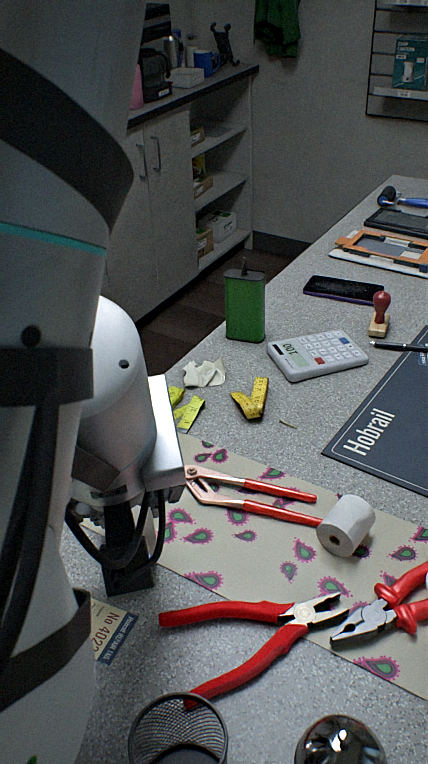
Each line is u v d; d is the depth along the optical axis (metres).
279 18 2.715
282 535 0.847
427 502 0.884
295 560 0.815
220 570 0.808
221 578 0.798
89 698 0.313
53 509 0.271
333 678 0.696
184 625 0.752
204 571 0.807
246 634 0.740
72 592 0.291
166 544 0.842
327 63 2.880
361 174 3.059
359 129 2.955
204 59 2.833
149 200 2.699
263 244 3.547
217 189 3.208
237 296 1.154
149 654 0.725
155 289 2.909
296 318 1.260
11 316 0.234
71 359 0.250
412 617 0.723
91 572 0.814
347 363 1.117
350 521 0.798
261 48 3.001
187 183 2.880
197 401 1.049
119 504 0.615
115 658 0.723
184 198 2.893
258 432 1.007
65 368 0.243
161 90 2.608
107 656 0.725
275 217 3.424
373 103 2.846
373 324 1.202
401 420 1.012
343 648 0.721
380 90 2.647
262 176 3.339
